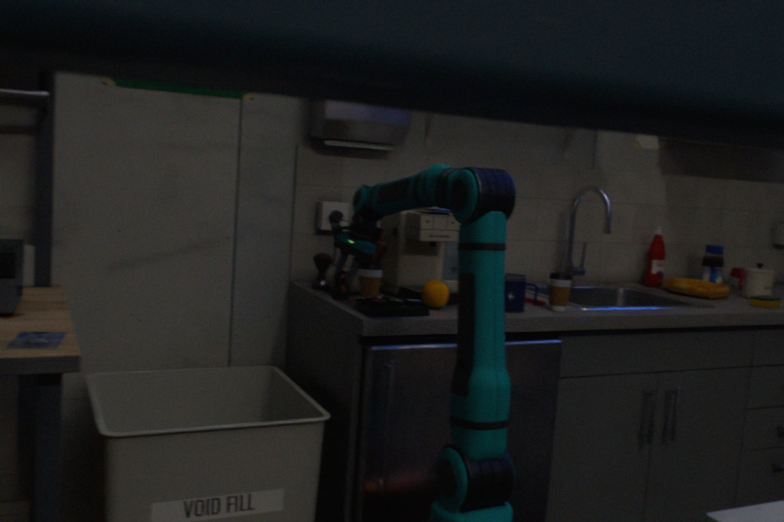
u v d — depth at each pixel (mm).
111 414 2212
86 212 2189
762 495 2676
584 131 2866
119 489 1764
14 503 2208
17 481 2204
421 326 1985
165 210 2278
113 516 1771
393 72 222
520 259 2807
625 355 2336
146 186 2247
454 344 2037
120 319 2264
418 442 2026
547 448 2207
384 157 2534
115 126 2191
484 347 1631
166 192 2272
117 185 2214
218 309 2381
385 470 1946
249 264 2404
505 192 1641
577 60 244
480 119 2677
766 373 2606
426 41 222
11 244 1799
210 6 196
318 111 2342
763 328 2571
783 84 283
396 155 2551
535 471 2200
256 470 1895
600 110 259
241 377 2361
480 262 1634
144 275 2277
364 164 2508
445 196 1749
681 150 3073
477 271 1636
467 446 1638
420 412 2017
